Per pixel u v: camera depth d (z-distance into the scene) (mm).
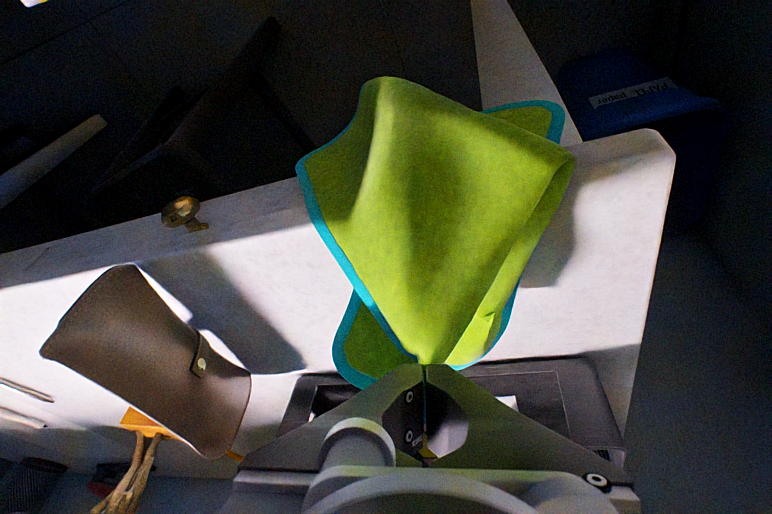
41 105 1047
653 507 492
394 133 201
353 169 229
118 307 233
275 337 303
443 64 857
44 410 521
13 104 1055
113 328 227
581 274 214
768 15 480
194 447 288
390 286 176
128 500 398
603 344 261
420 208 180
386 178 192
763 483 474
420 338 165
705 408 545
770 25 480
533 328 257
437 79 882
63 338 206
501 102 282
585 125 633
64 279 277
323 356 317
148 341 245
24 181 854
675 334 628
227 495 699
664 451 527
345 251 198
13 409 531
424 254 172
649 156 159
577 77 749
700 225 735
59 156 932
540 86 279
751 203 573
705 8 604
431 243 173
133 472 425
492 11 455
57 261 402
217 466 651
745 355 574
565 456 87
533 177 160
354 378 174
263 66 903
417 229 177
